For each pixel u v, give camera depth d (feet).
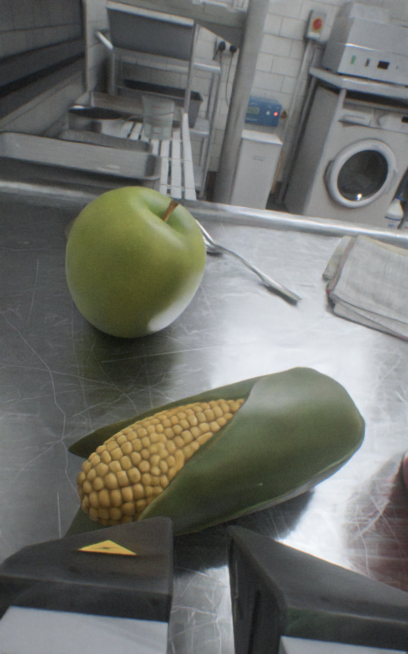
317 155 8.449
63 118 5.269
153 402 0.779
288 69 8.772
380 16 7.445
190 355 0.904
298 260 1.380
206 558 0.569
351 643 0.190
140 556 0.232
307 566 0.260
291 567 0.252
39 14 4.138
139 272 0.720
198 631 0.500
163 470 0.484
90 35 6.706
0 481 0.607
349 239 1.519
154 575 0.201
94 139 3.788
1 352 0.815
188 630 0.499
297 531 0.623
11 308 0.928
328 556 0.600
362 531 0.640
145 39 7.008
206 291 1.125
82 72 6.347
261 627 0.219
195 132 7.834
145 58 7.018
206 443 0.503
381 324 1.118
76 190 1.450
